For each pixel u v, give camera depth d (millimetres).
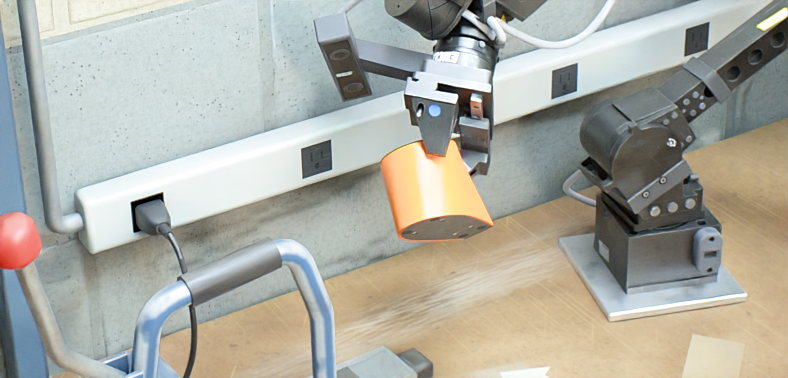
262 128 1495
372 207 1594
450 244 1628
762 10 1485
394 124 1509
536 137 1668
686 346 1443
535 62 1577
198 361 1471
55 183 1368
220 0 1423
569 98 1607
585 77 1607
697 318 1482
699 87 1464
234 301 1551
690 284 1514
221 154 1443
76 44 1368
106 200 1384
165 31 1406
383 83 1545
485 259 1598
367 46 1394
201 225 1500
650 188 1459
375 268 1596
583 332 1473
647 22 1648
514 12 1347
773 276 1537
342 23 1357
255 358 1470
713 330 1463
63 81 1374
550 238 1626
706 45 1674
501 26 1353
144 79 1413
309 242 1571
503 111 1570
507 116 1575
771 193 1679
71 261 1444
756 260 1565
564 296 1529
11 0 1323
